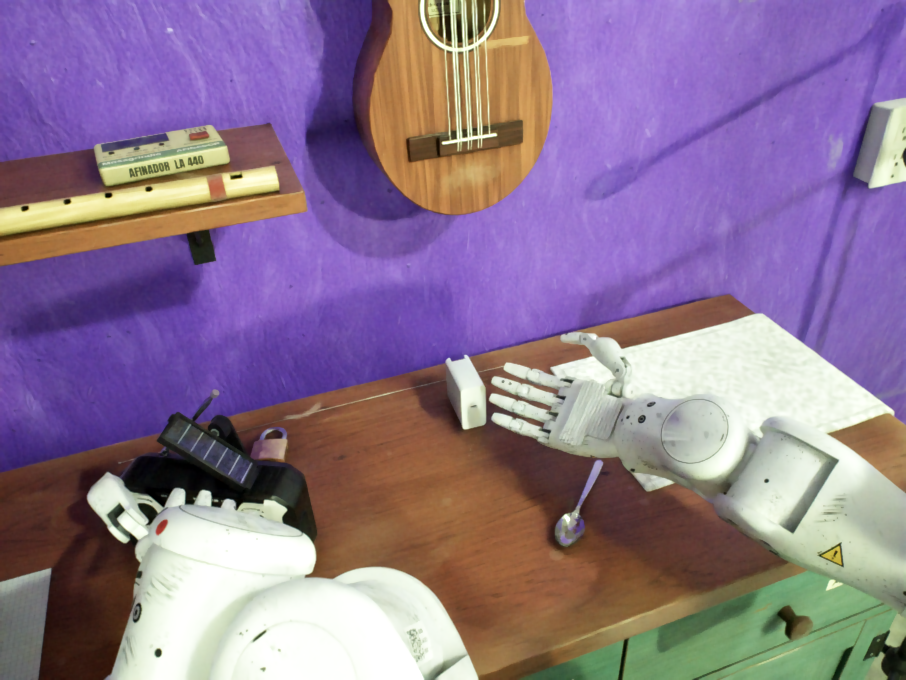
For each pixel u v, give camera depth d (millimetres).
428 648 329
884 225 1194
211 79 732
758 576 706
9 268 760
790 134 1025
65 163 693
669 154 972
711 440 613
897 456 823
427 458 849
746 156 1019
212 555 312
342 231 868
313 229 854
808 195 1099
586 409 747
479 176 771
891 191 1157
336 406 931
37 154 713
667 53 892
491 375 974
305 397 976
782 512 570
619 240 1020
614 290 1066
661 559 720
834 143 1062
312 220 848
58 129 708
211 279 843
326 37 748
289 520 672
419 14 671
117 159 642
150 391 892
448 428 890
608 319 1092
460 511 780
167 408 913
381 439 879
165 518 329
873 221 1179
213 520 327
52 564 742
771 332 1020
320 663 278
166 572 318
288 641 283
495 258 964
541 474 821
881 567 532
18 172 678
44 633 677
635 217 1008
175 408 917
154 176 651
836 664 969
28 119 695
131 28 685
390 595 336
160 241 800
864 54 996
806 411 885
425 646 326
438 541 748
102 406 880
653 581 699
